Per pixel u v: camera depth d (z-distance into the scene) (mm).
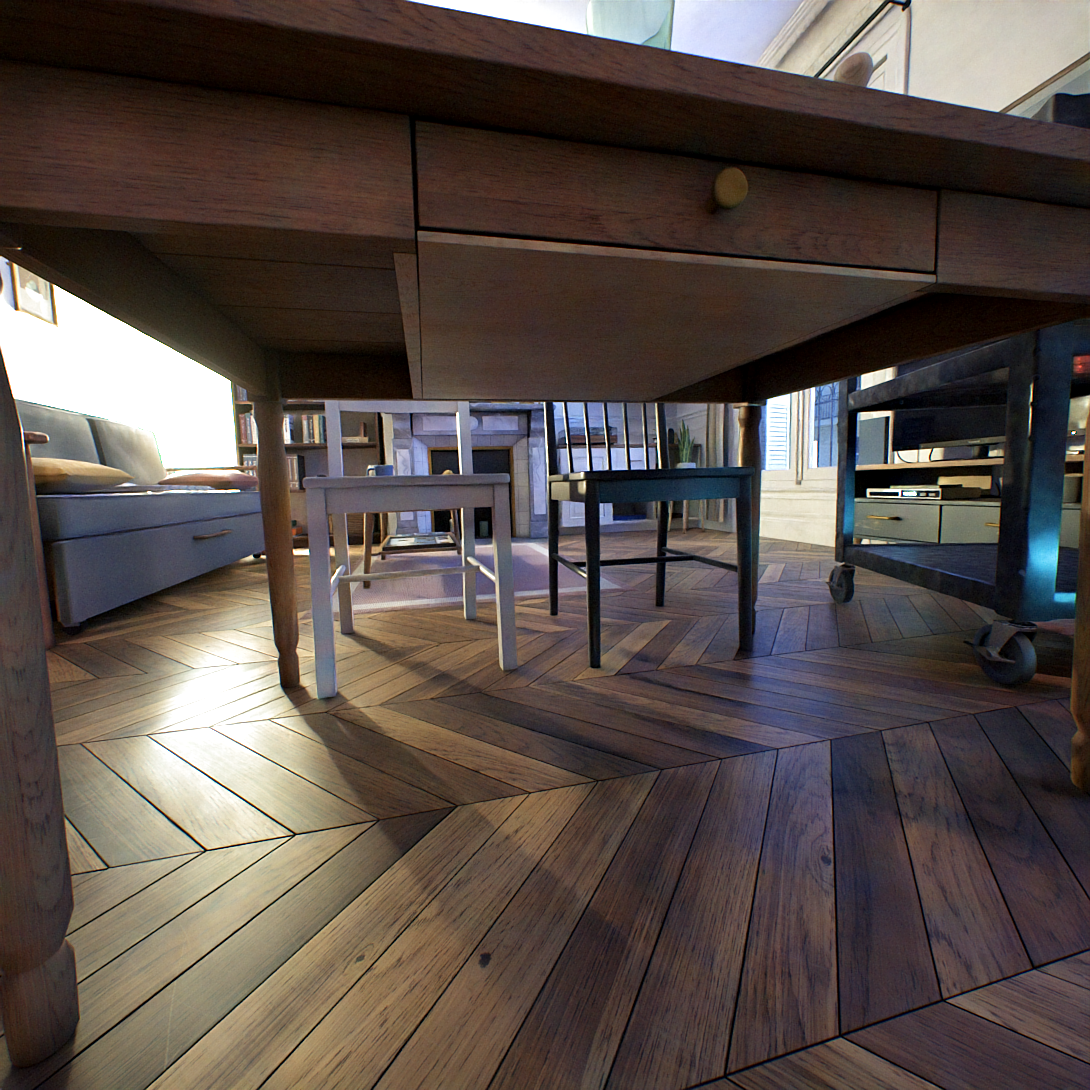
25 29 283
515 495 3710
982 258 486
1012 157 427
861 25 2305
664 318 555
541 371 797
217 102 327
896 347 818
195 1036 361
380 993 388
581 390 971
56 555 1320
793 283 466
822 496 2812
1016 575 854
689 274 438
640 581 1950
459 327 564
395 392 1001
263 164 336
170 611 1692
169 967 414
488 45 313
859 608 1458
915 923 433
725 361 768
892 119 386
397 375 1000
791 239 435
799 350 1026
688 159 406
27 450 1261
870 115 381
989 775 640
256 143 334
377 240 361
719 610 1484
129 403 3154
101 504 1486
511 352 677
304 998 385
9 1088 332
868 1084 320
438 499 997
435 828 573
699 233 414
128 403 3143
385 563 2601
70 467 1416
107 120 314
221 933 445
